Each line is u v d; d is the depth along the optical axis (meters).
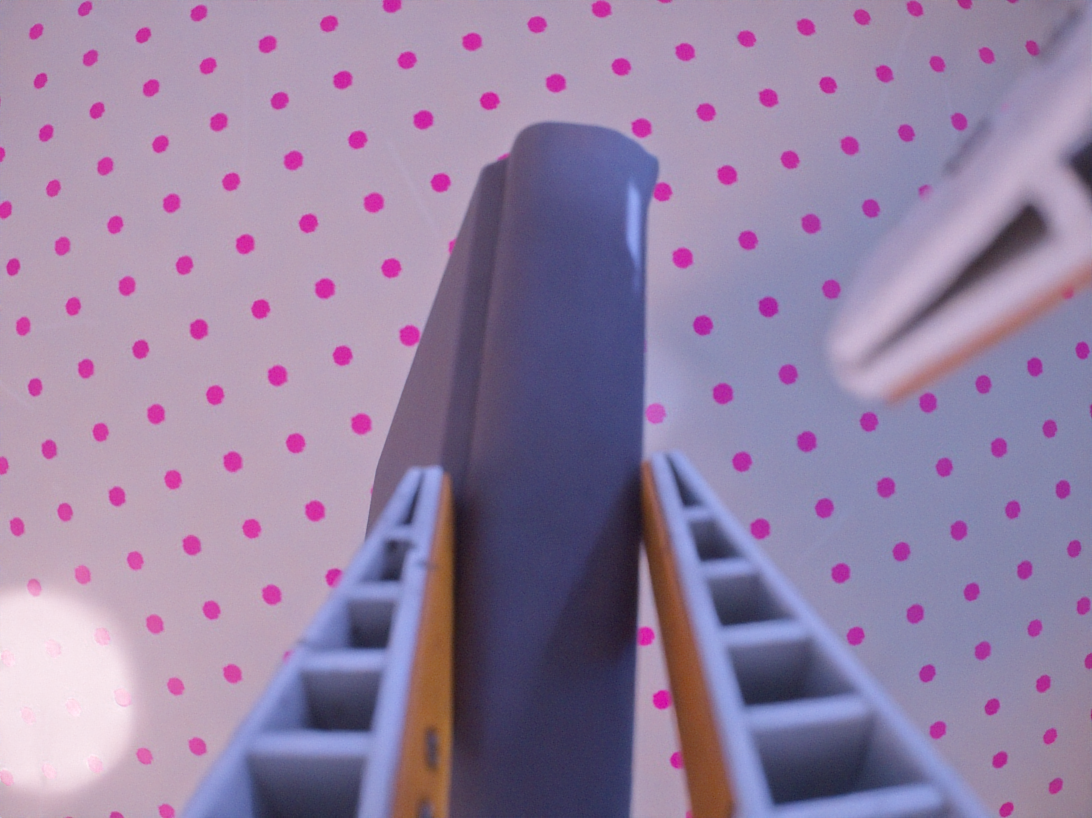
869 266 0.054
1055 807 0.339
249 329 0.339
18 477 0.337
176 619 0.336
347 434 0.339
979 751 0.339
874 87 0.344
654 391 0.341
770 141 0.343
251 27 0.342
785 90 0.344
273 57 0.342
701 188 0.342
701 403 0.341
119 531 0.337
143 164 0.340
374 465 0.339
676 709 0.087
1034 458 0.342
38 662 0.335
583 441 0.110
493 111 0.342
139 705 0.335
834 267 0.342
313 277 0.340
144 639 0.336
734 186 0.343
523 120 0.342
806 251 0.342
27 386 0.338
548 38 0.343
